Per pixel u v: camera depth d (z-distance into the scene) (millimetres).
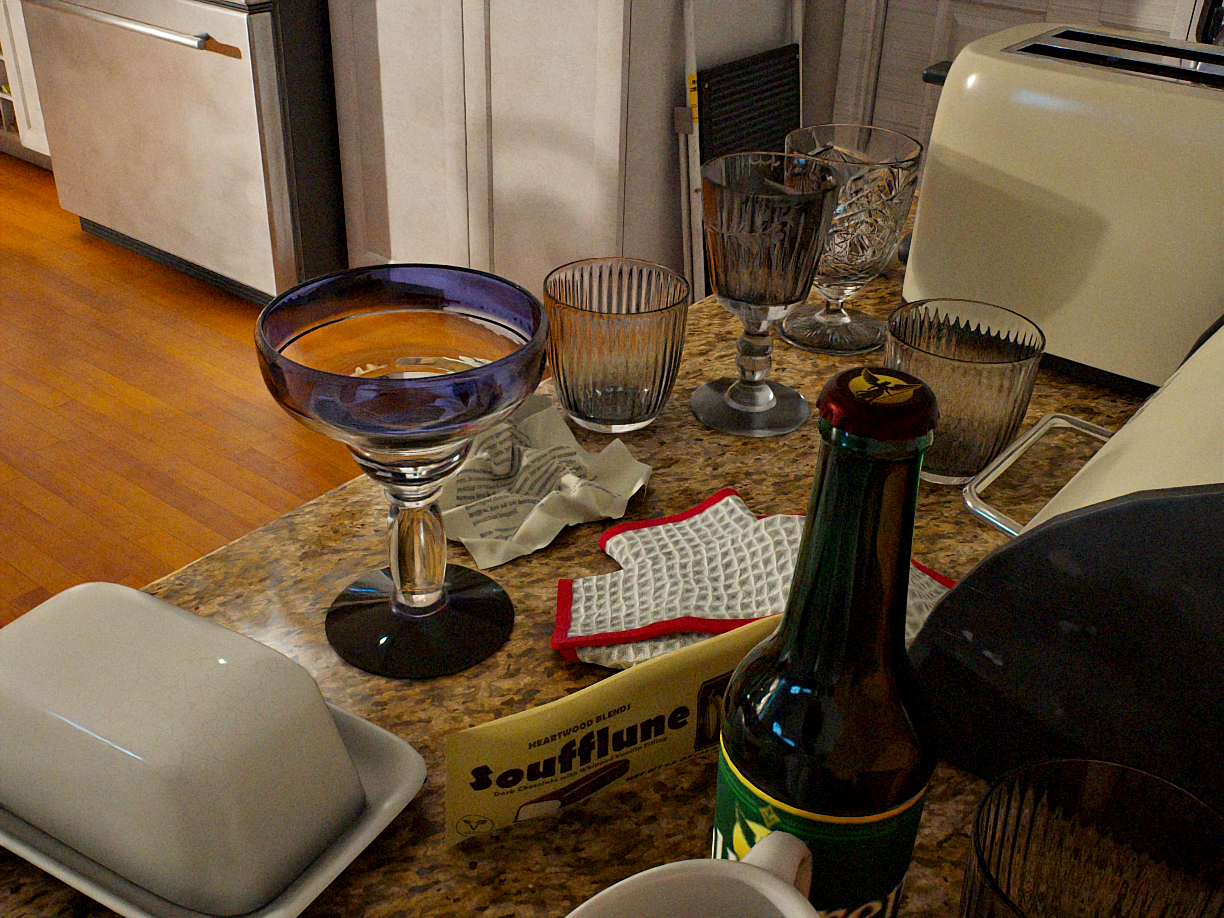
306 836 467
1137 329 801
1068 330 829
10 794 483
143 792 442
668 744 507
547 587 634
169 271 3303
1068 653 478
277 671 472
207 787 435
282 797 457
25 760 471
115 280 3244
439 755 531
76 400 2696
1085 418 802
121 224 3267
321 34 2803
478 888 473
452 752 458
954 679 516
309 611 612
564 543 667
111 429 2595
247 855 446
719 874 326
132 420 2629
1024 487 729
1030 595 479
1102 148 774
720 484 722
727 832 389
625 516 691
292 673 473
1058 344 837
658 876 324
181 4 2768
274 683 467
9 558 2204
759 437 770
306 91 2823
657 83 2434
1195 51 839
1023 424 793
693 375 838
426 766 526
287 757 458
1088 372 831
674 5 2395
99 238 3486
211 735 443
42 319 3033
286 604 616
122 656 475
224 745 441
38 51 3201
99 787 453
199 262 3108
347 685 567
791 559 587
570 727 473
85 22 3023
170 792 437
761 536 602
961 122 829
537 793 483
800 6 2667
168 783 436
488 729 459
